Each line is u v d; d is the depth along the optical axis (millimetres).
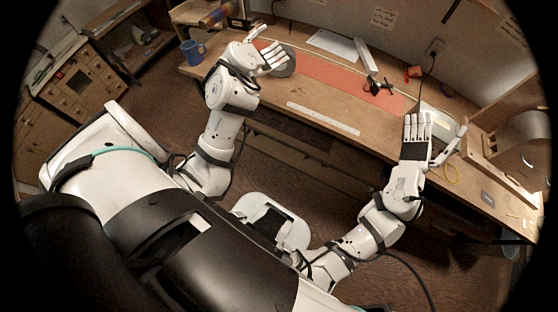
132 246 68
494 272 1022
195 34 1184
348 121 652
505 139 466
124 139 134
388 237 325
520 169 451
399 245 1227
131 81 1947
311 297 90
